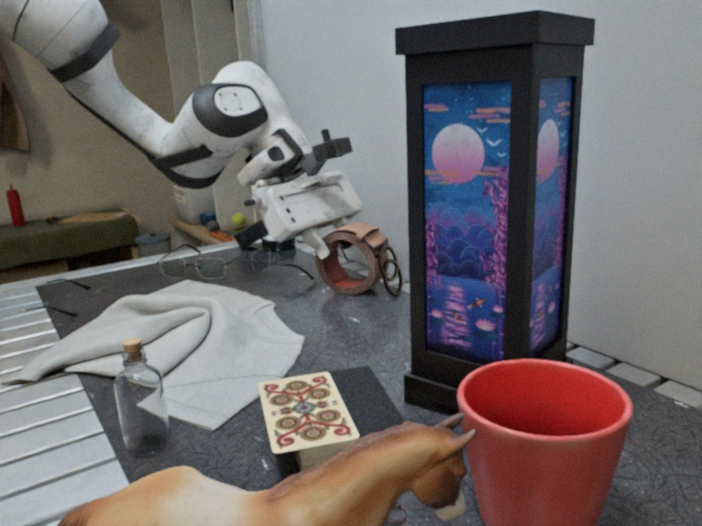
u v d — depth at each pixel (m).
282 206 0.820
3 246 2.600
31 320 0.855
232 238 2.348
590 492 0.357
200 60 2.406
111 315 0.829
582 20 0.467
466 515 0.419
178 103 2.806
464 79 0.455
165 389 0.616
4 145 2.854
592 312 0.657
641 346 0.615
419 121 0.490
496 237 0.476
